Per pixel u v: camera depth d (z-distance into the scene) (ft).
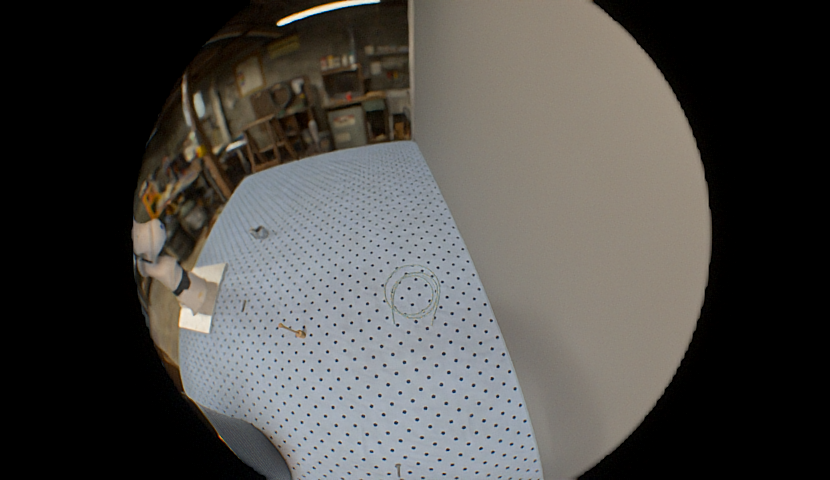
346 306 1.576
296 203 2.519
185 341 0.911
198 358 0.872
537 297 0.944
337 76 7.544
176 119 3.742
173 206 6.153
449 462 0.728
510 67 0.722
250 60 4.871
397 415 1.006
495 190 1.247
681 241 0.185
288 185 2.859
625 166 0.364
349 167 3.123
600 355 0.479
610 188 0.445
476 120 1.260
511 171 1.022
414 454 0.786
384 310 1.568
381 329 1.457
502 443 0.797
